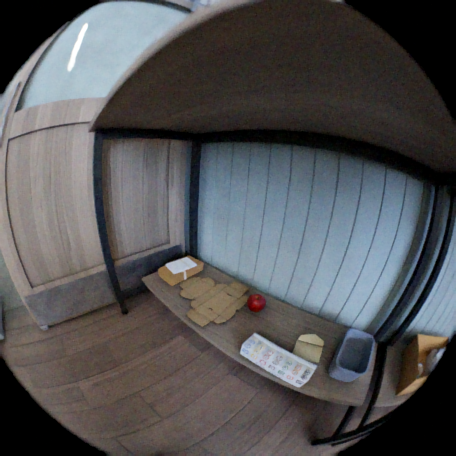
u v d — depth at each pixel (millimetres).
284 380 359
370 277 476
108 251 630
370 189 435
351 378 262
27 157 300
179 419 286
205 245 1050
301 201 632
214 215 949
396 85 58
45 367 215
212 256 1032
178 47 113
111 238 742
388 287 416
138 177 774
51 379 180
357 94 140
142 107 331
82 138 491
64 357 348
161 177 874
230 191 847
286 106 300
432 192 231
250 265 863
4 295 344
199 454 127
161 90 245
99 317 672
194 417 305
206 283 842
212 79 212
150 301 882
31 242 398
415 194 299
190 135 792
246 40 100
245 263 881
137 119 439
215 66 167
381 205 417
